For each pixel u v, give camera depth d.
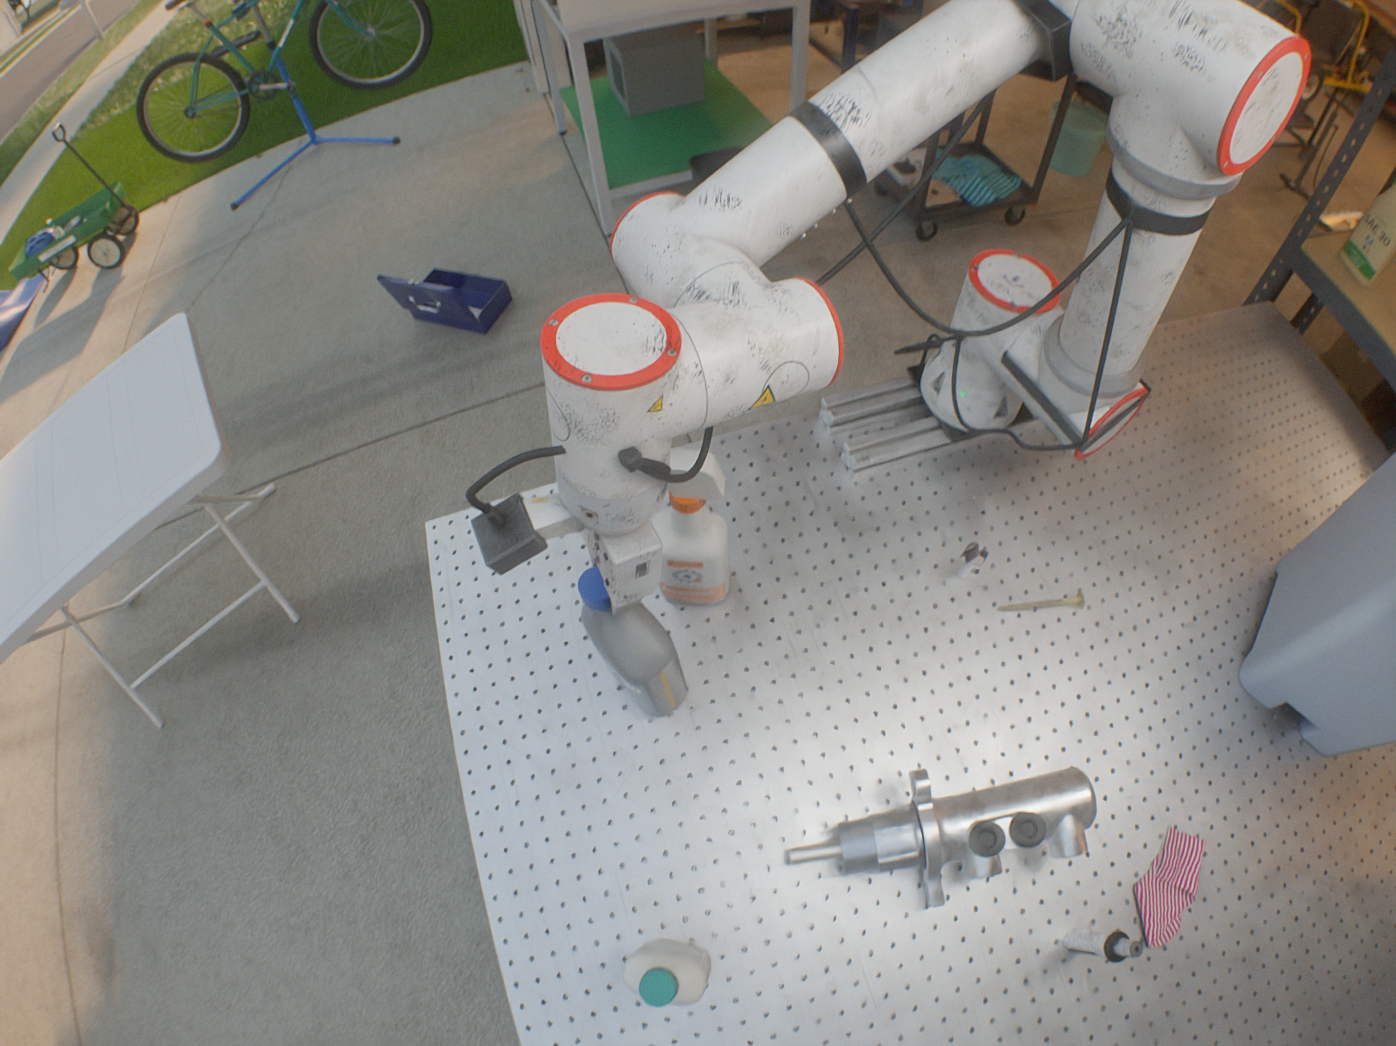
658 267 0.438
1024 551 0.835
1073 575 0.814
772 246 0.453
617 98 2.764
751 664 0.787
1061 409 0.680
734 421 2.094
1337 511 0.667
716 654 0.795
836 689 0.766
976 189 2.350
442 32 4.043
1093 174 2.754
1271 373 0.970
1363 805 0.616
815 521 0.874
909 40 0.395
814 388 0.437
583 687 0.784
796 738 0.742
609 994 0.616
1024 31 0.381
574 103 2.773
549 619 0.828
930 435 0.882
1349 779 0.637
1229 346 1.002
